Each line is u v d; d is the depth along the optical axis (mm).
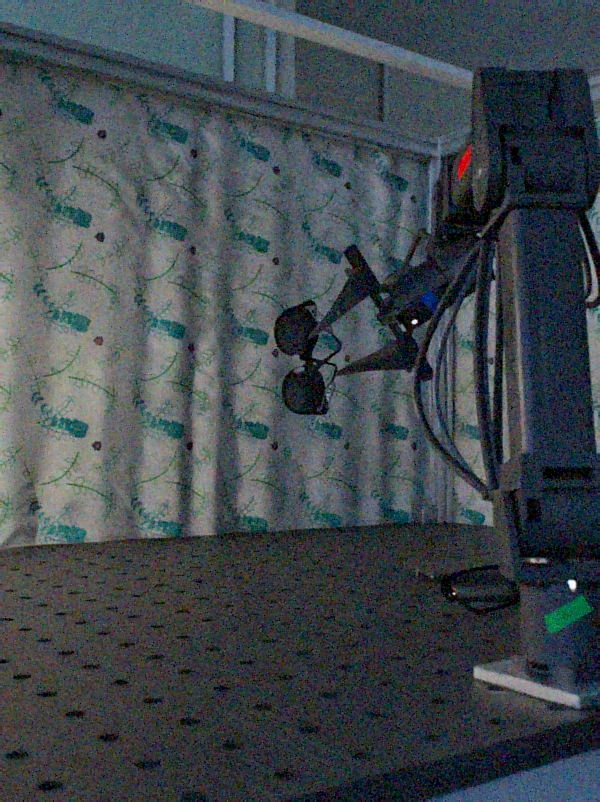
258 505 1600
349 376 1730
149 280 1503
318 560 1229
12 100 1375
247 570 1131
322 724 524
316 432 1685
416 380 766
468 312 1799
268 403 1615
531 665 605
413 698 578
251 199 1618
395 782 451
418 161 1849
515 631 783
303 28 1342
